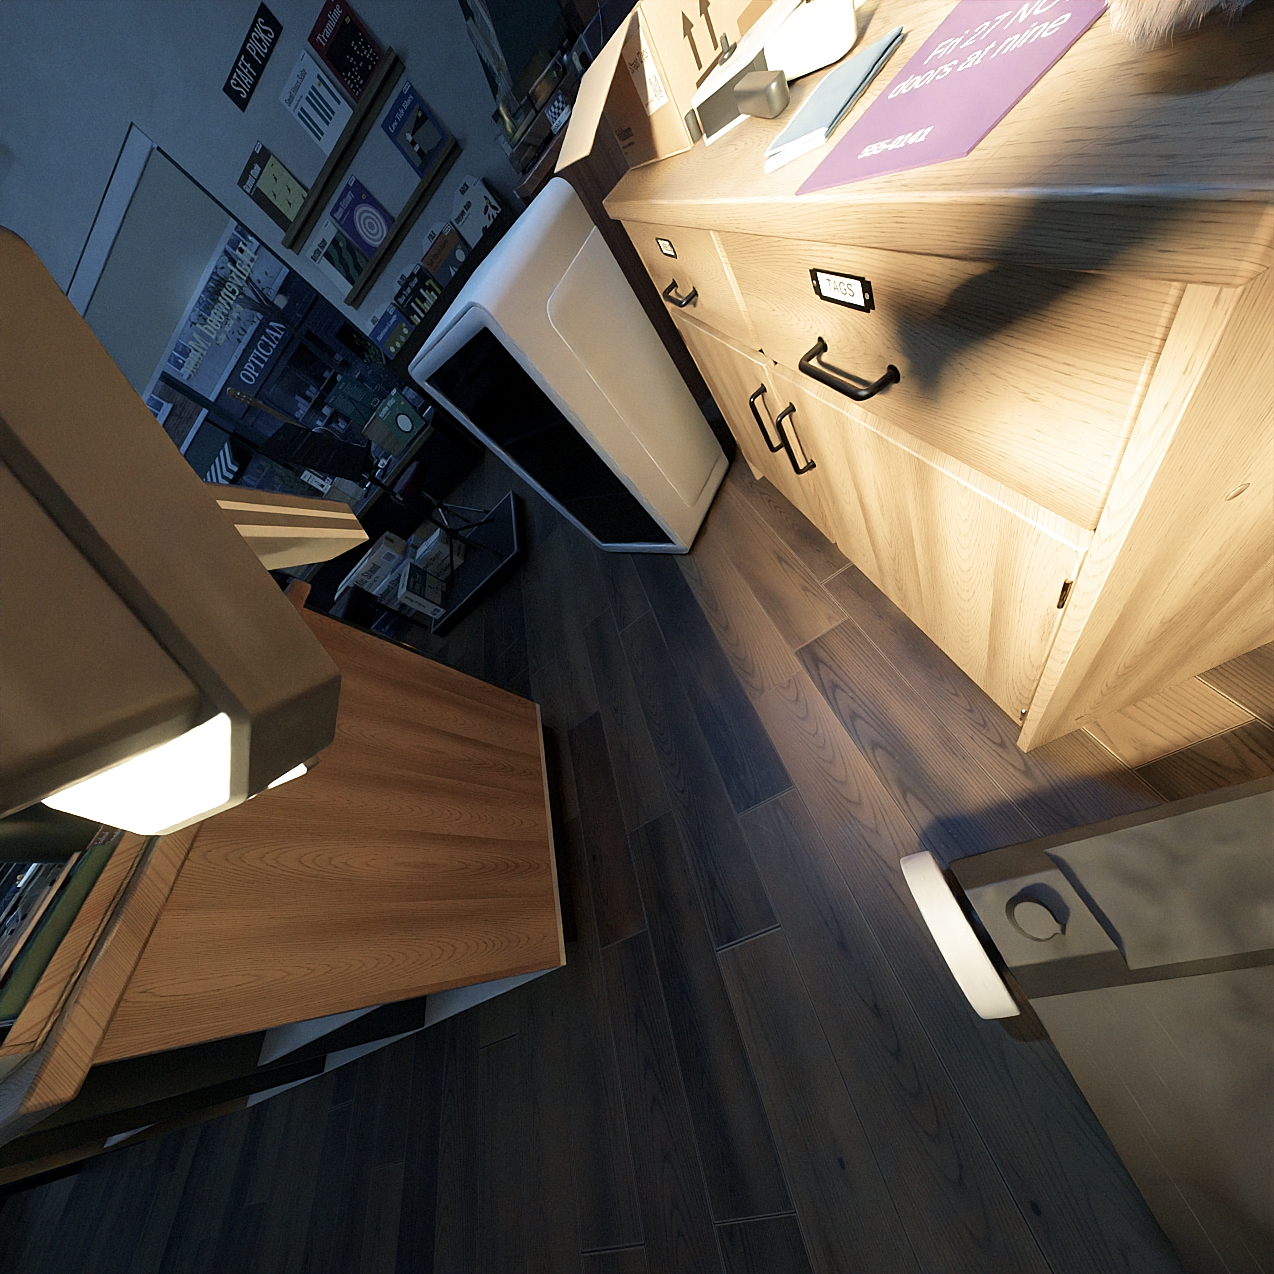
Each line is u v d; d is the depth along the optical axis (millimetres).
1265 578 384
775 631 1082
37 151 2396
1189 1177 375
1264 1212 350
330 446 1883
